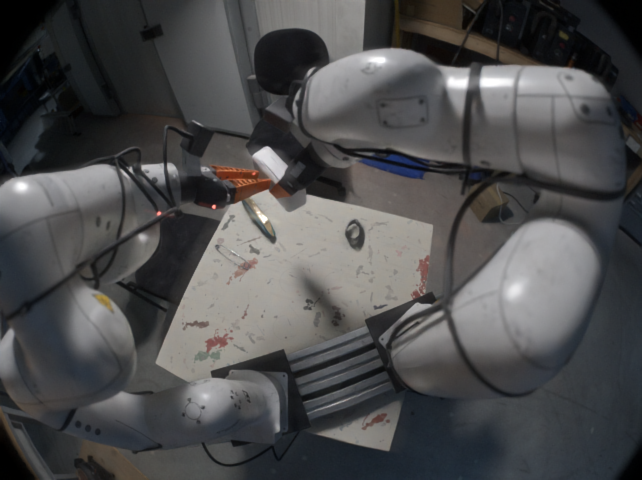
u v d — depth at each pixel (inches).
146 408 9.36
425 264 26.75
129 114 97.48
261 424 15.91
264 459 39.32
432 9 45.14
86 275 7.50
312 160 13.76
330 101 7.53
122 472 28.20
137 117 94.54
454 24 46.16
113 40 56.94
